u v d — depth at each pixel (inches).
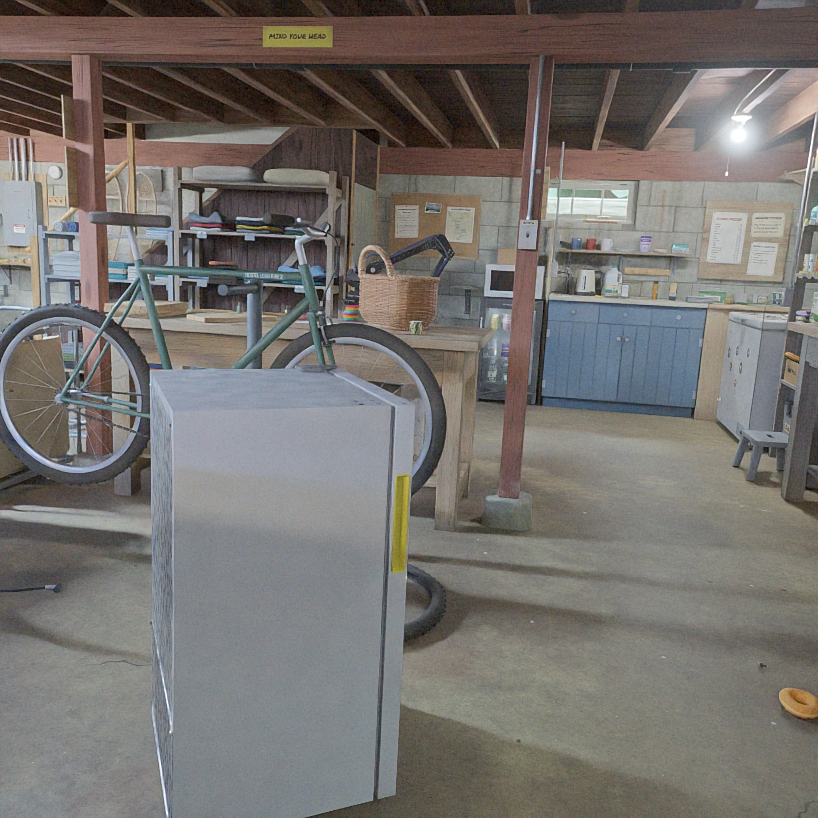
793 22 111.68
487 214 261.24
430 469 101.21
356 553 58.92
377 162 262.70
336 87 183.92
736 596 109.01
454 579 109.61
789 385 181.98
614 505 147.57
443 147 262.61
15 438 113.20
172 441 52.42
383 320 134.13
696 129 246.40
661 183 248.92
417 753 70.97
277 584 56.91
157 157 280.87
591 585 109.99
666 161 247.48
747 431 178.08
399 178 265.05
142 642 88.43
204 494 53.54
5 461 132.74
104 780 65.81
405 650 89.20
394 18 122.21
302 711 59.70
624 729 76.34
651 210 250.84
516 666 86.94
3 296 300.81
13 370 132.66
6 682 79.61
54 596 98.95
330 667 59.92
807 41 111.74
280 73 191.04
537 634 94.65
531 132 121.98
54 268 241.90
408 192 264.47
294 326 129.47
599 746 73.45
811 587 113.69
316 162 234.11
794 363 181.00
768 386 194.65
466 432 145.28
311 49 125.56
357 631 60.24
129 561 110.71
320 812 62.03
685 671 87.94
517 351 128.27
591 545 125.75
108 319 105.31
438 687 81.91
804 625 101.26
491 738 73.73
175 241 229.88
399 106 231.64
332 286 224.27
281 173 221.16
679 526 137.40
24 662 83.42
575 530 132.48
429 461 100.92
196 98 216.29
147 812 62.35
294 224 93.19
